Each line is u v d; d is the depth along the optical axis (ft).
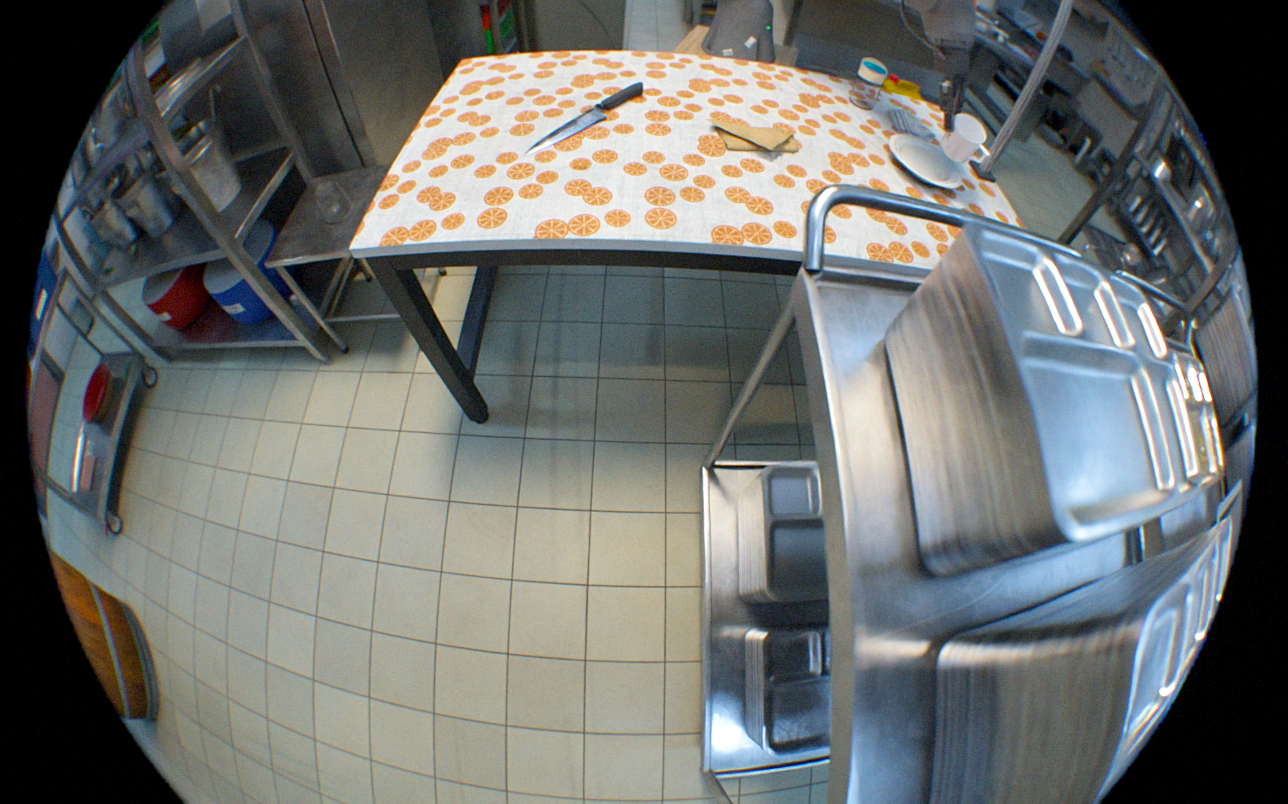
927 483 1.154
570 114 2.648
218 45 2.136
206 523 3.550
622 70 2.982
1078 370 0.896
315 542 3.655
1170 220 5.147
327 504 3.838
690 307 5.019
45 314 1.546
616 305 4.988
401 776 2.744
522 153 2.438
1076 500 0.733
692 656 3.466
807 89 3.036
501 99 2.752
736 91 2.904
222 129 2.514
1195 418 1.270
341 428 4.201
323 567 3.558
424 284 5.048
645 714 3.225
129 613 2.602
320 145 3.677
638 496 4.080
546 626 3.529
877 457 1.323
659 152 2.471
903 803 0.824
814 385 1.453
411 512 3.886
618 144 2.495
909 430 1.276
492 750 2.985
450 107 2.718
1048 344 0.867
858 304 1.587
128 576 2.964
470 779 2.829
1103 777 0.231
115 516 3.115
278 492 3.831
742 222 2.229
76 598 1.351
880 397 1.417
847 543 1.142
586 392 4.512
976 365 0.966
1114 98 6.413
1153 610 0.376
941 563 1.058
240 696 2.762
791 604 3.173
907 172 2.611
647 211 2.229
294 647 3.154
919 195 2.500
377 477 4.006
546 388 4.513
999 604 1.100
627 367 4.653
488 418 4.343
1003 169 7.366
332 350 4.608
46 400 3.676
